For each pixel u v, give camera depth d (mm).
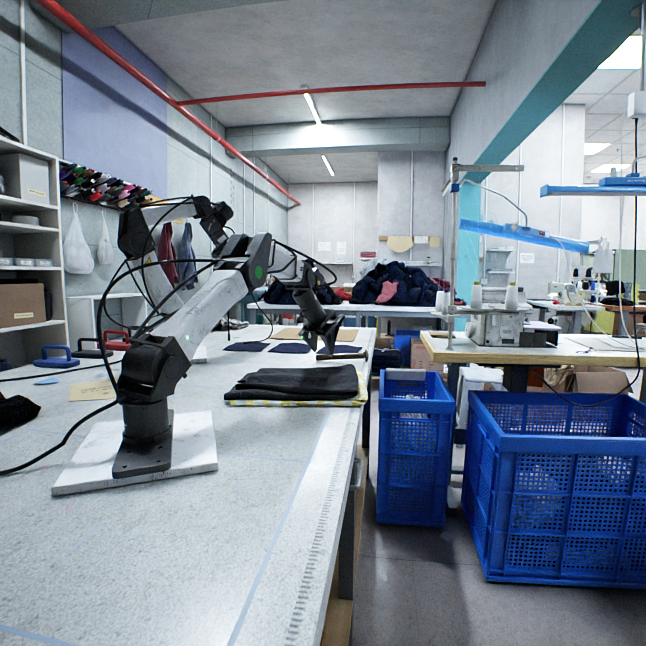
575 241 1583
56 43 2273
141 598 257
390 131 4680
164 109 3537
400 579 1144
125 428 472
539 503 1069
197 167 4279
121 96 2921
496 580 1106
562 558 1071
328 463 476
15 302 1786
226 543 322
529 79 1951
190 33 2909
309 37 3005
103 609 246
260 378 799
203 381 838
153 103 3355
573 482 1041
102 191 2703
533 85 1898
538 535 1070
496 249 4817
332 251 8313
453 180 1339
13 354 2075
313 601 262
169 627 235
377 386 3312
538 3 1789
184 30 2866
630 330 4659
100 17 2203
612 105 4583
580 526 1062
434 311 1618
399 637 939
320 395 702
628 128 5271
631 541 1044
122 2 2083
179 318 545
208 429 546
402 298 2975
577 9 1408
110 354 1066
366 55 3271
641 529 1035
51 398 689
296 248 8417
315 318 985
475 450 1392
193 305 570
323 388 728
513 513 1085
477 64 3117
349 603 874
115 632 229
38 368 911
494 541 1103
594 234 8664
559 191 1149
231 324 1651
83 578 272
